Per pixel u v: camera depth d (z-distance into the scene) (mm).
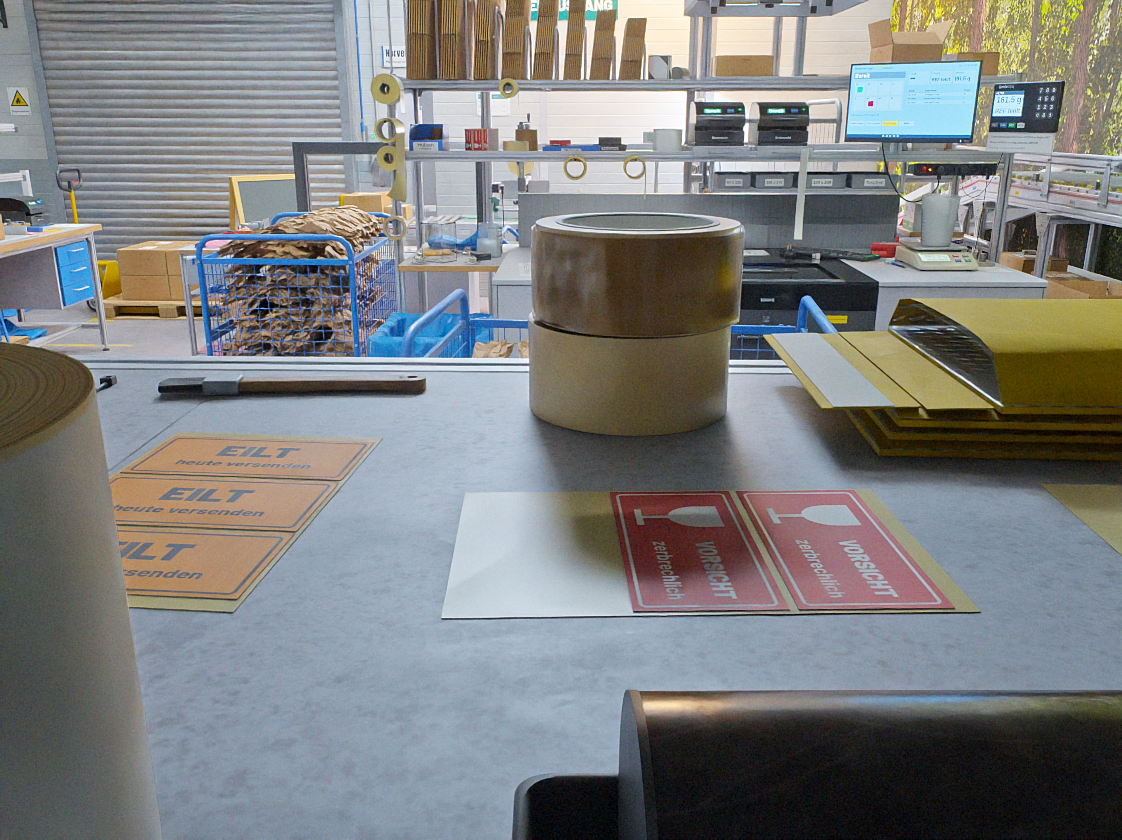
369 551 343
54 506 151
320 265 4371
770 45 8241
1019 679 265
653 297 445
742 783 128
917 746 133
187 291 5481
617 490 399
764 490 398
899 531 359
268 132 8466
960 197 5109
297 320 4427
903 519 371
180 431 474
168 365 600
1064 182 4091
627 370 456
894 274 3871
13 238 5775
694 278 448
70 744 157
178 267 7879
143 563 332
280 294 4395
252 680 264
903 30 7840
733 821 124
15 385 173
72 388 171
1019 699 146
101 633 167
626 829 157
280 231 4342
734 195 4581
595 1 8167
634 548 343
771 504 383
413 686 261
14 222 6434
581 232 445
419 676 266
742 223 4619
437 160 4213
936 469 423
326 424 485
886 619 297
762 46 8245
